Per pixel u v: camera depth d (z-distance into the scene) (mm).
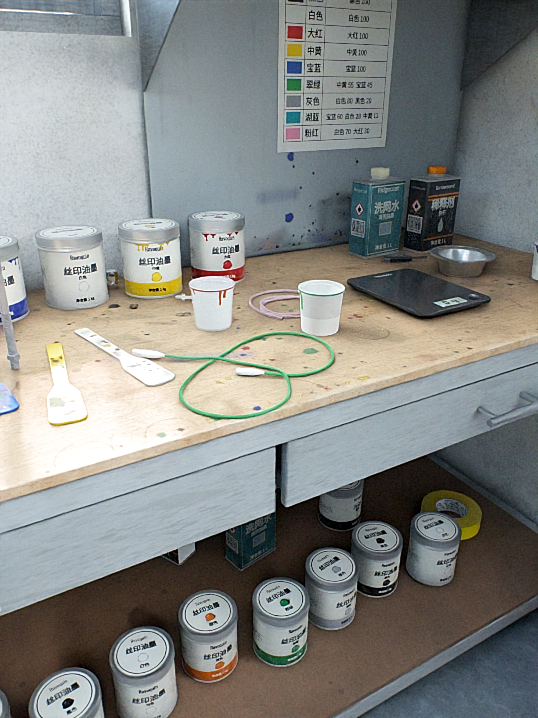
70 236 990
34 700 950
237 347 880
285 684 1110
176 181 1196
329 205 1405
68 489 617
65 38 1017
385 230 1340
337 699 1084
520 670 1319
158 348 879
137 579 1342
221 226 1105
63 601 1284
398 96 1390
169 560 1395
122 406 722
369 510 1564
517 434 1574
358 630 1221
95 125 1092
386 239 1352
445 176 1375
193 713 1058
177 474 682
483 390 932
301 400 738
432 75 1417
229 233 1118
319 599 1196
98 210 1151
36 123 1042
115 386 769
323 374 804
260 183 1292
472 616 1255
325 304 901
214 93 1169
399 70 1365
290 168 1316
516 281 1190
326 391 760
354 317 1001
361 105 1347
